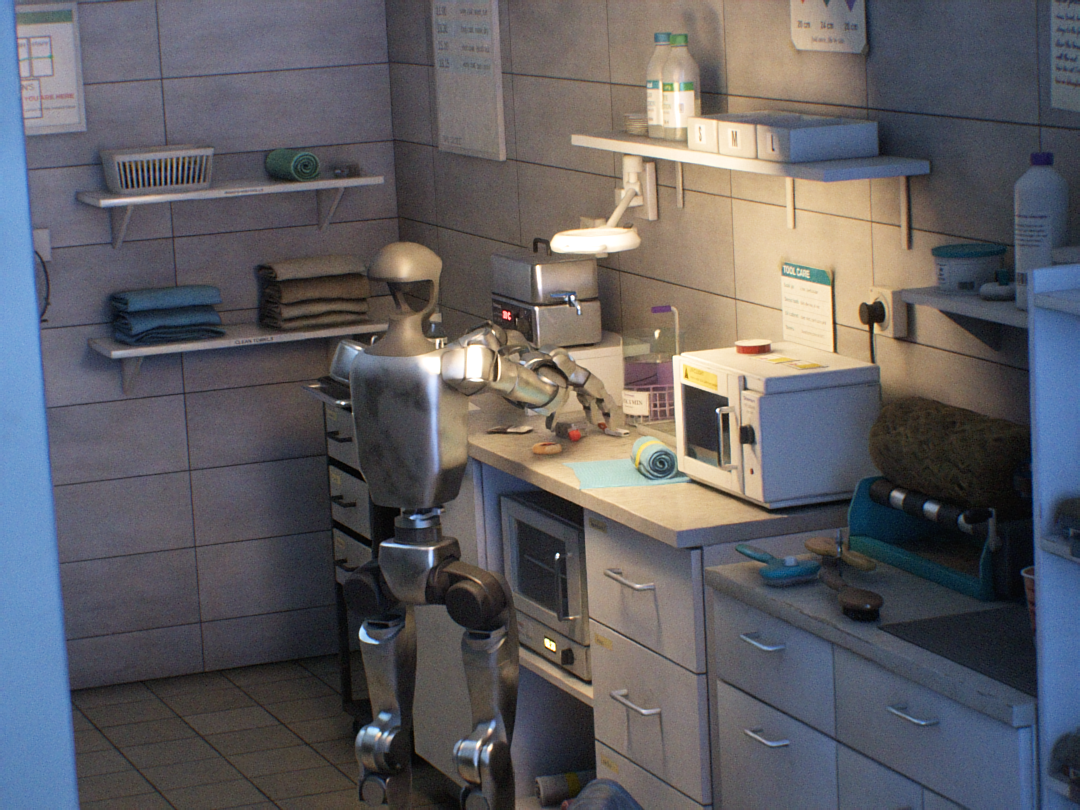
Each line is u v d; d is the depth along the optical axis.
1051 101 4.832
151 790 6.944
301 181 7.660
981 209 5.087
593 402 6.039
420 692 6.678
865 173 5.188
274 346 7.939
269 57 7.830
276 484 7.991
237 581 7.990
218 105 7.800
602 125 6.614
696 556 5.176
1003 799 4.148
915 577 4.850
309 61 7.868
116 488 7.842
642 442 5.678
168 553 7.914
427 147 7.728
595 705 5.677
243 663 8.026
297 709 7.580
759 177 5.891
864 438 5.291
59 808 2.520
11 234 2.442
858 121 5.414
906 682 4.384
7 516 2.472
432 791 6.820
